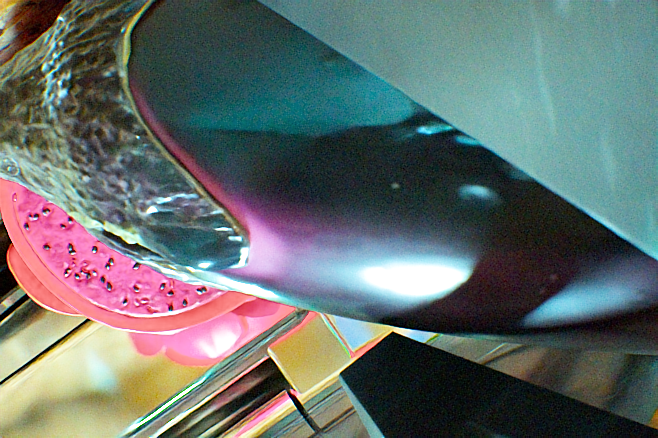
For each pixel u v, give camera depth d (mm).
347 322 455
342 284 147
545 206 134
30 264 362
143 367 407
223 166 140
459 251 139
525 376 440
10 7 356
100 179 147
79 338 414
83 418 406
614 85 72
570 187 83
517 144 88
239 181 141
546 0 76
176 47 141
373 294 147
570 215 134
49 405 409
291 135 137
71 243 363
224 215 143
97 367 410
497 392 158
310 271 146
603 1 70
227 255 145
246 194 141
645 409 538
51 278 365
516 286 141
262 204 141
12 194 355
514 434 153
